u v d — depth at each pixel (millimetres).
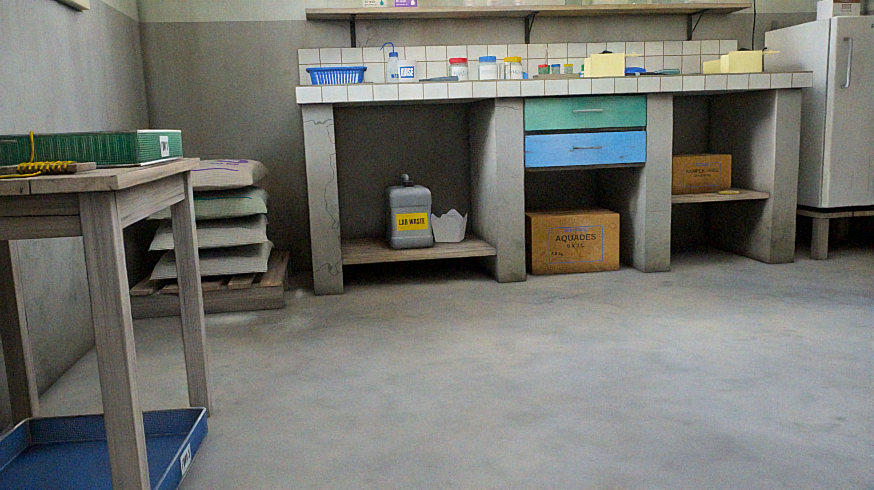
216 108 3305
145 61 3227
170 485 1327
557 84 2916
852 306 2487
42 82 2051
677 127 3652
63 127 2194
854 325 2266
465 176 3529
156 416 1614
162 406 1801
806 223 3846
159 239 2718
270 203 3409
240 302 2730
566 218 3162
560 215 3184
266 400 1815
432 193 3518
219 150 3336
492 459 1450
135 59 3092
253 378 1981
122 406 1090
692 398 1726
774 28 3643
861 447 1443
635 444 1493
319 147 2854
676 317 2431
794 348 2066
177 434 1617
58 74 2179
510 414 1671
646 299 2689
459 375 1945
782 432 1524
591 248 3192
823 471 1352
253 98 3322
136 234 2940
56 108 2146
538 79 2901
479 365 2020
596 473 1377
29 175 1043
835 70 3121
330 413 1716
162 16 3208
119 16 2884
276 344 2291
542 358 2060
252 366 2084
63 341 2090
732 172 3487
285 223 3434
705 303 2599
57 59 2178
